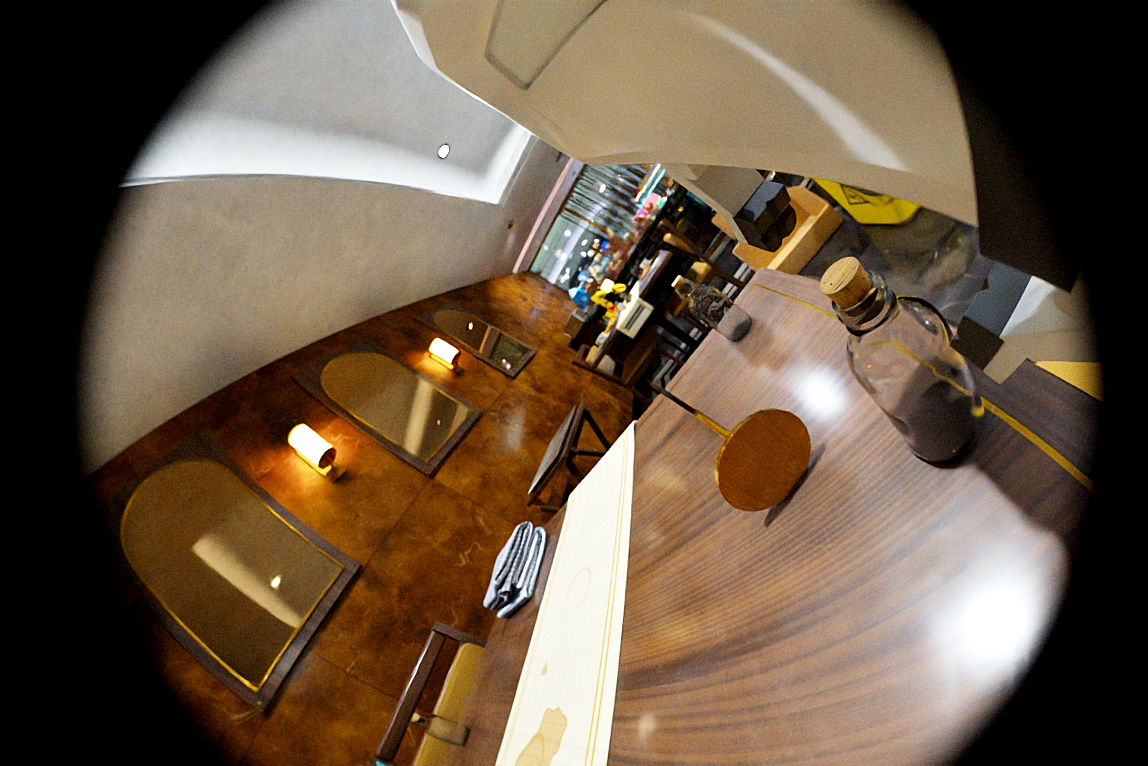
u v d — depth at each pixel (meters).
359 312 1.748
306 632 0.590
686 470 0.286
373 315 1.922
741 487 0.153
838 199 1.037
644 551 0.270
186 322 0.603
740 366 0.291
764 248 0.083
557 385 2.598
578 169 3.884
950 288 0.553
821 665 0.082
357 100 0.885
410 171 1.602
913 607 0.064
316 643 0.596
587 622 0.275
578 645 0.260
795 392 0.197
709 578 0.178
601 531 0.388
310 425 1.120
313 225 1.016
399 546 1.019
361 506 1.037
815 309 0.213
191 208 0.431
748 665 0.112
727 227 3.334
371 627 0.743
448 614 0.930
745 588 0.147
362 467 1.159
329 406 1.232
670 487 0.296
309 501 0.907
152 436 0.543
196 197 0.428
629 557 0.287
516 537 0.582
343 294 1.503
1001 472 0.053
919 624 0.058
